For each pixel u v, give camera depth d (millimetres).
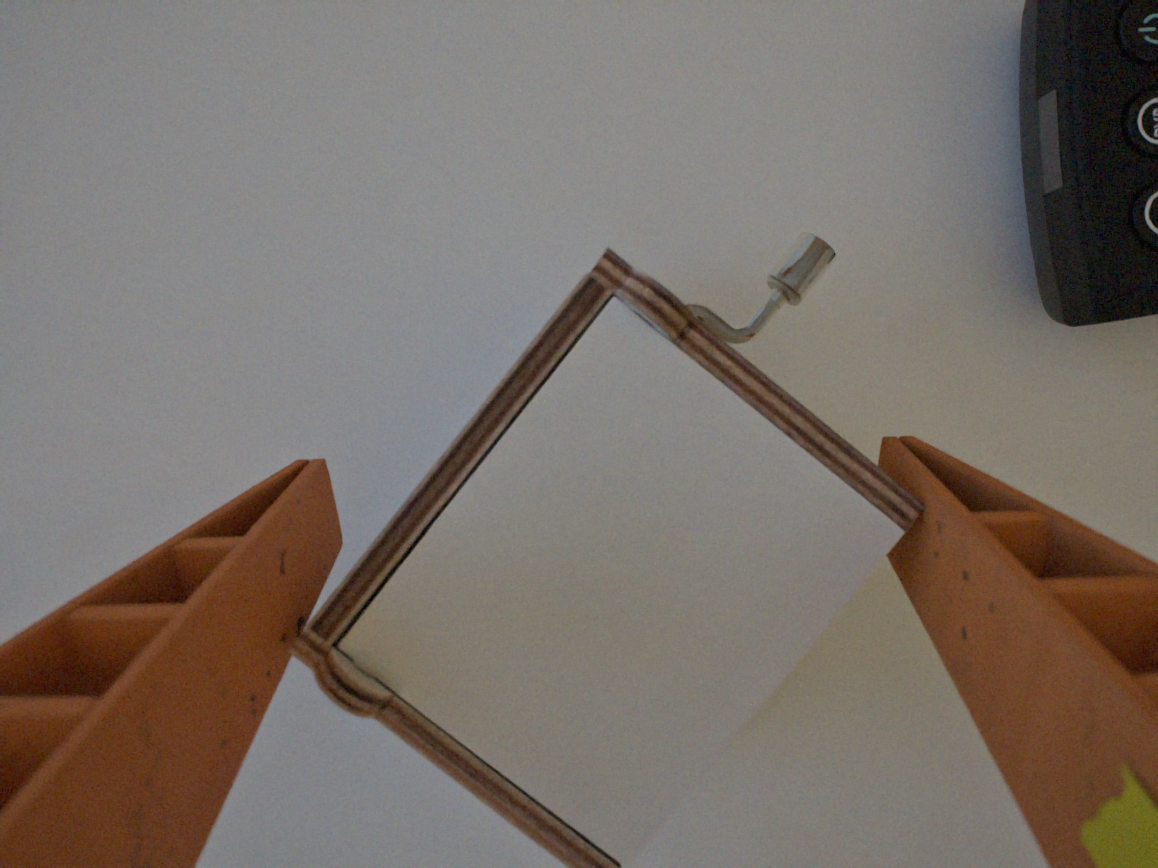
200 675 77
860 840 138
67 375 134
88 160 132
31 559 136
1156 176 110
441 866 139
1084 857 64
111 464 135
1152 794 55
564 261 133
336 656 94
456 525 95
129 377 134
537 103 132
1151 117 109
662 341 94
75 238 133
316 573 109
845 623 136
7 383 135
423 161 132
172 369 134
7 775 67
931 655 136
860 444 134
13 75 132
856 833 138
